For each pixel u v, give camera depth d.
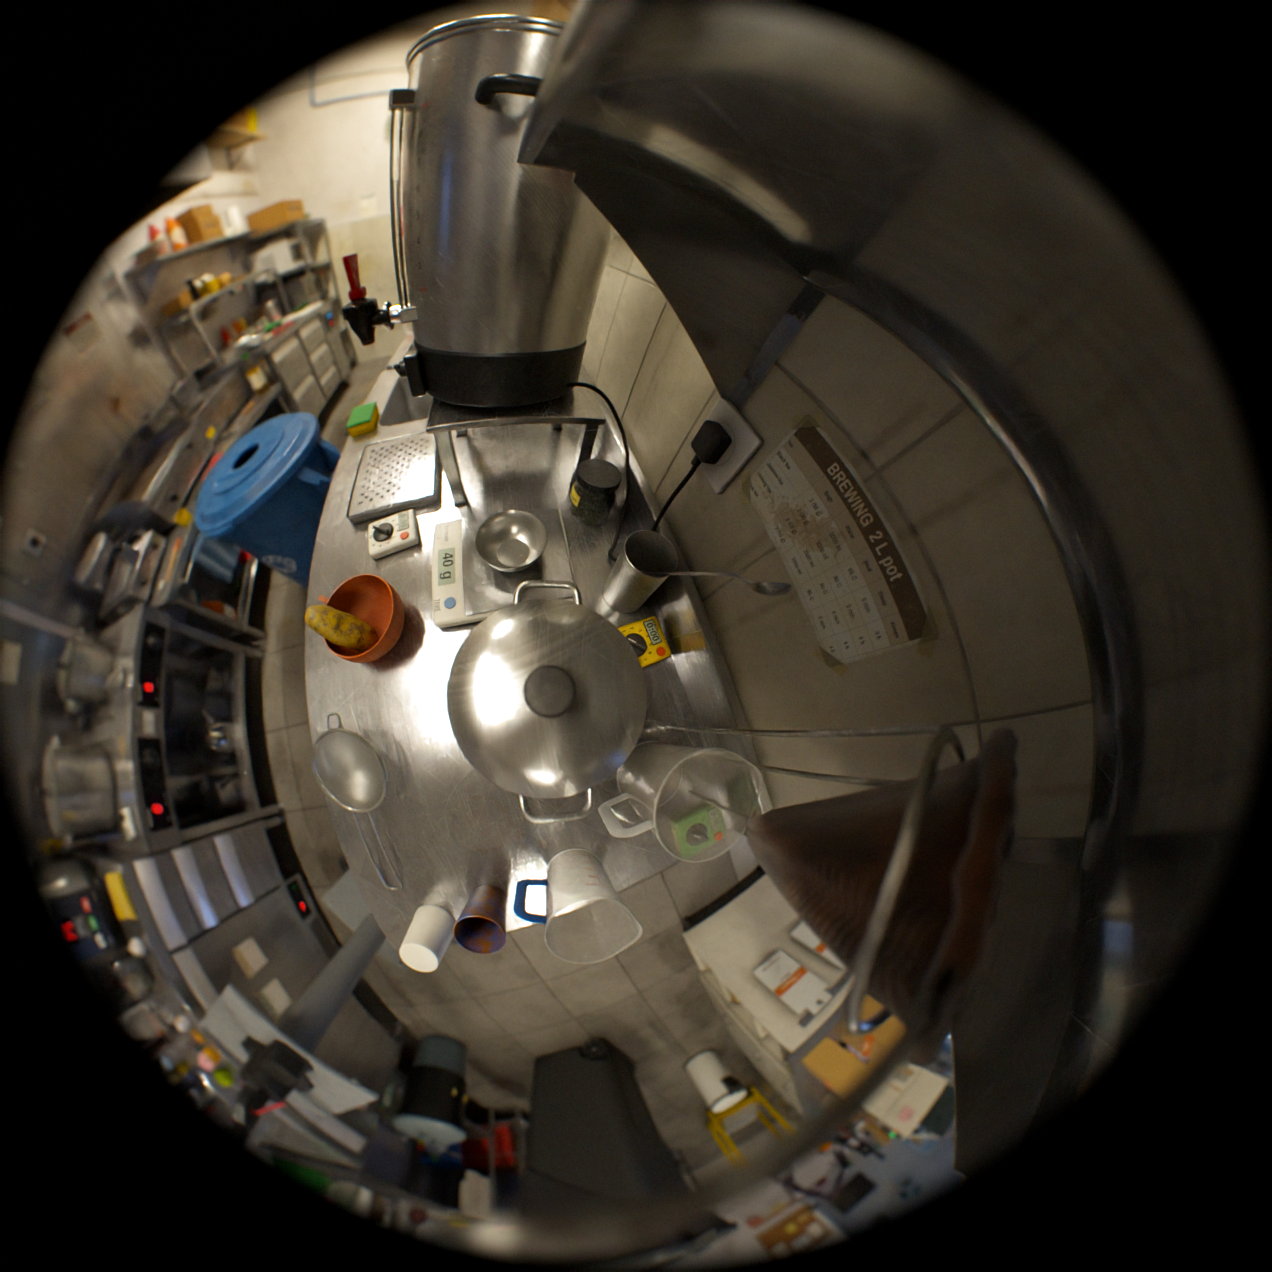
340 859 0.537
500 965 0.598
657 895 0.951
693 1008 0.683
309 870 0.434
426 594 0.325
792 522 0.211
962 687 0.104
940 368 0.060
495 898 0.211
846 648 0.190
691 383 0.256
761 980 0.441
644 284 0.234
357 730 0.238
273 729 0.576
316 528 0.574
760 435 0.209
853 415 0.128
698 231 0.059
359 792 0.213
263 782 0.468
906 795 0.066
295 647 0.729
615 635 0.235
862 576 0.165
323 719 0.220
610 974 0.714
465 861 0.235
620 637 0.238
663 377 0.294
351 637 0.228
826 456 0.160
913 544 0.124
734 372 0.178
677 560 0.326
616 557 0.448
